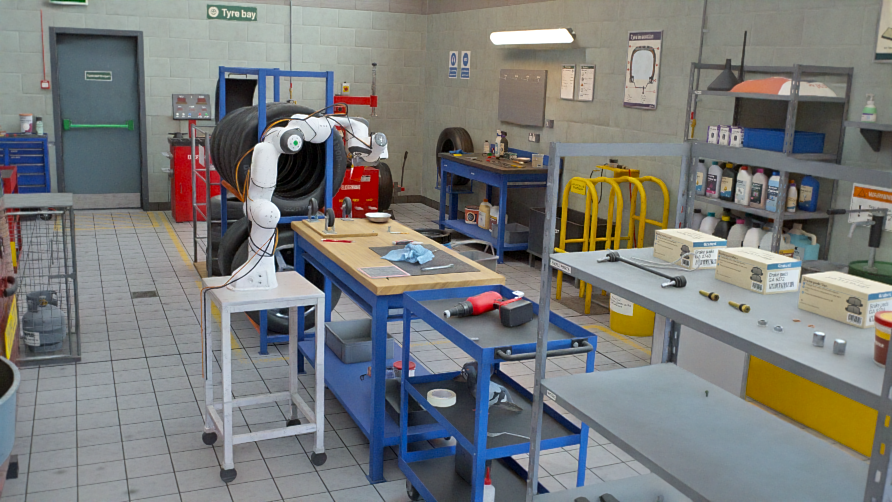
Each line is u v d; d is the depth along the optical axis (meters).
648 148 2.436
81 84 9.449
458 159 8.531
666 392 2.386
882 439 1.375
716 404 2.311
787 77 5.376
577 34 7.591
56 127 9.289
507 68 8.846
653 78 6.618
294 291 3.614
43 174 8.896
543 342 2.394
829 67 4.818
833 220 5.102
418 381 3.459
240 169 4.966
